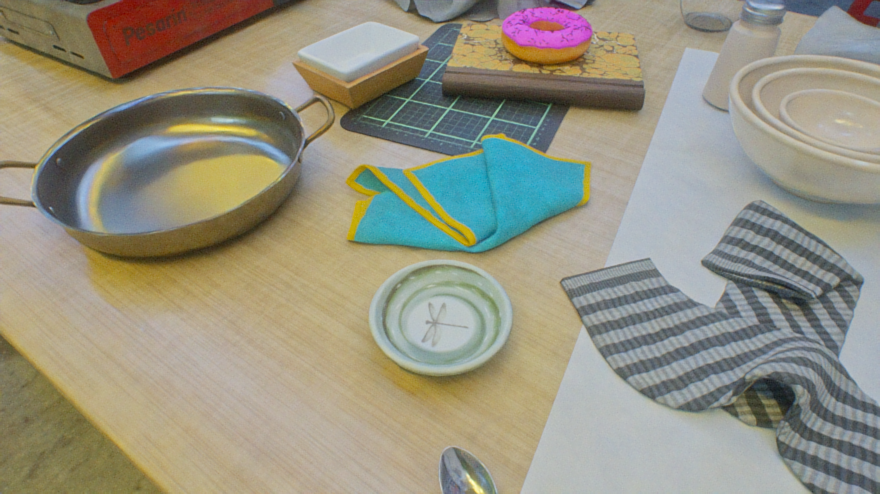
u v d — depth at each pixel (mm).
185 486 303
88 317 390
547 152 536
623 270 412
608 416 331
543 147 538
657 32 742
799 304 387
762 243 420
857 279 393
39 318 390
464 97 612
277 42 729
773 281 397
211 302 400
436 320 375
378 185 495
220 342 373
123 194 491
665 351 358
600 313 382
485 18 777
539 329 379
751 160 473
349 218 467
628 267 415
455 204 464
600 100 579
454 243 432
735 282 402
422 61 628
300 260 430
